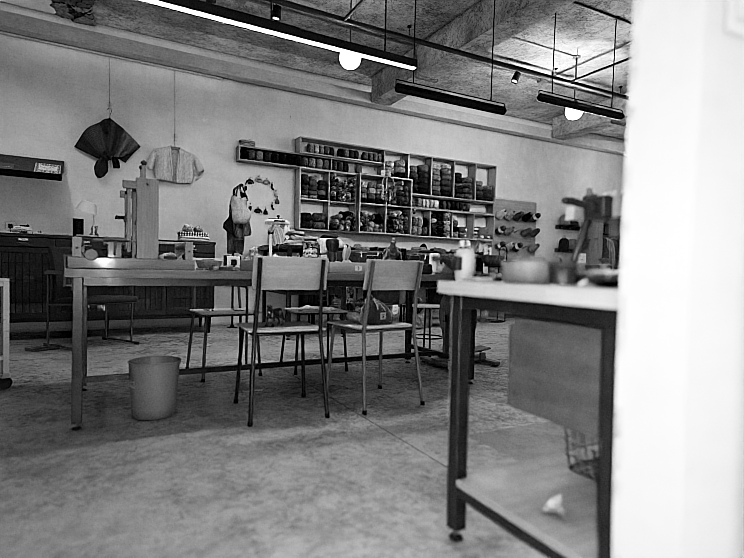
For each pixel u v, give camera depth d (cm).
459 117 772.5
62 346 447.4
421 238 785.4
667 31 84.7
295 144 681.9
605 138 975.9
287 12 524.1
